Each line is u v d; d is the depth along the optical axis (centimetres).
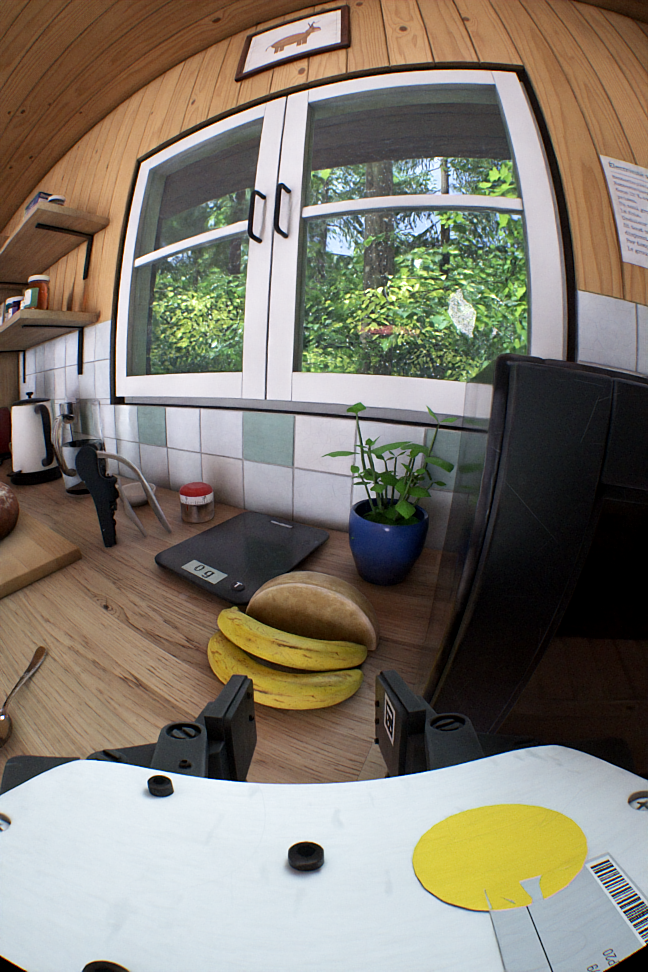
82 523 50.3
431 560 46.2
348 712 21.5
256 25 35.6
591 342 34.1
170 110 51.6
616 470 6.3
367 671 26.1
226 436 62.3
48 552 36.0
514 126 28.6
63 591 31.6
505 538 7.9
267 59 37.9
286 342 54.1
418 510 42.6
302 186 46.7
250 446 60.4
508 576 8.0
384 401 49.6
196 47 40.2
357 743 18.5
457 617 10.3
